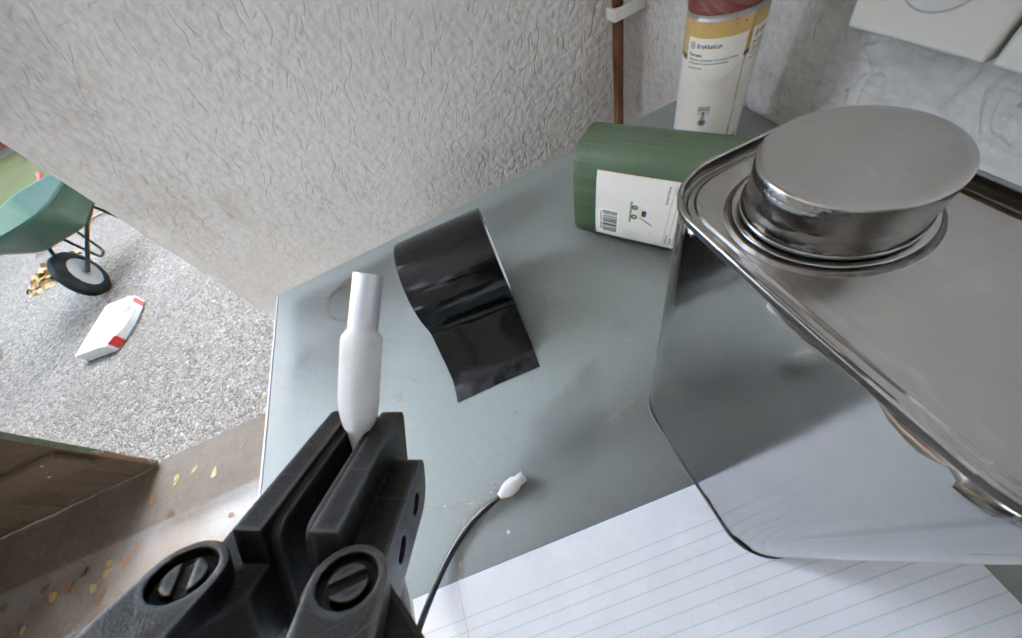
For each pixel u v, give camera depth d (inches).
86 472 55.13
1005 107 8.50
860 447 3.11
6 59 14.75
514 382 11.63
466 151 23.66
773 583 7.40
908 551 3.43
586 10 19.67
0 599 55.47
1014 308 2.73
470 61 19.83
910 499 2.88
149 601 2.12
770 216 3.40
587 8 19.61
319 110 19.42
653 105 21.33
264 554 2.45
